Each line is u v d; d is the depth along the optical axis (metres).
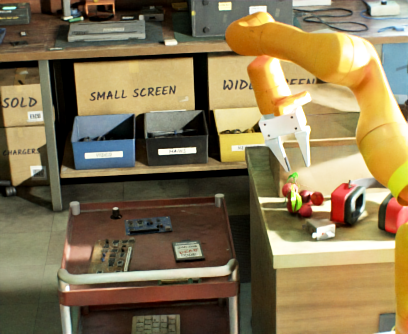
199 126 4.919
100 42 4.352
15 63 4.983
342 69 1.806
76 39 4.364
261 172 2.579
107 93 4.861
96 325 2.797
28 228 4.418
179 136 4.809
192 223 2.662
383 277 2.243
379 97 1.770
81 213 2.739
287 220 2.319
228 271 2.252
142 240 2.580
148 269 2.438
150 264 2.461
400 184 1.662
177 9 4.808
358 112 2.587
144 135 4.603
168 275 2.241
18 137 4.742
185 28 4.520
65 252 2.490
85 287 2.367
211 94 4.896
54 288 3.926
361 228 2.270
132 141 4.570
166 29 4.521
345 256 2.182
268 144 2.181
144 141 4.919
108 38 4.371
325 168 2.410
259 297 2.652
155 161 4.619
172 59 4.815
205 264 2.452
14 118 4.717
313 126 2.587
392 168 1.674
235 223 4.392
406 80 4.433
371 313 2.278
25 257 4.170
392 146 1.680
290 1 4.347
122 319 2.822
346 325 2.286
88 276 2.235
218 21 4.362
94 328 2.783
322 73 1.821
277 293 2.242
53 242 4.287
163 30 4.508
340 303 2.262
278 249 2.190
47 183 4.836
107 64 4.805
